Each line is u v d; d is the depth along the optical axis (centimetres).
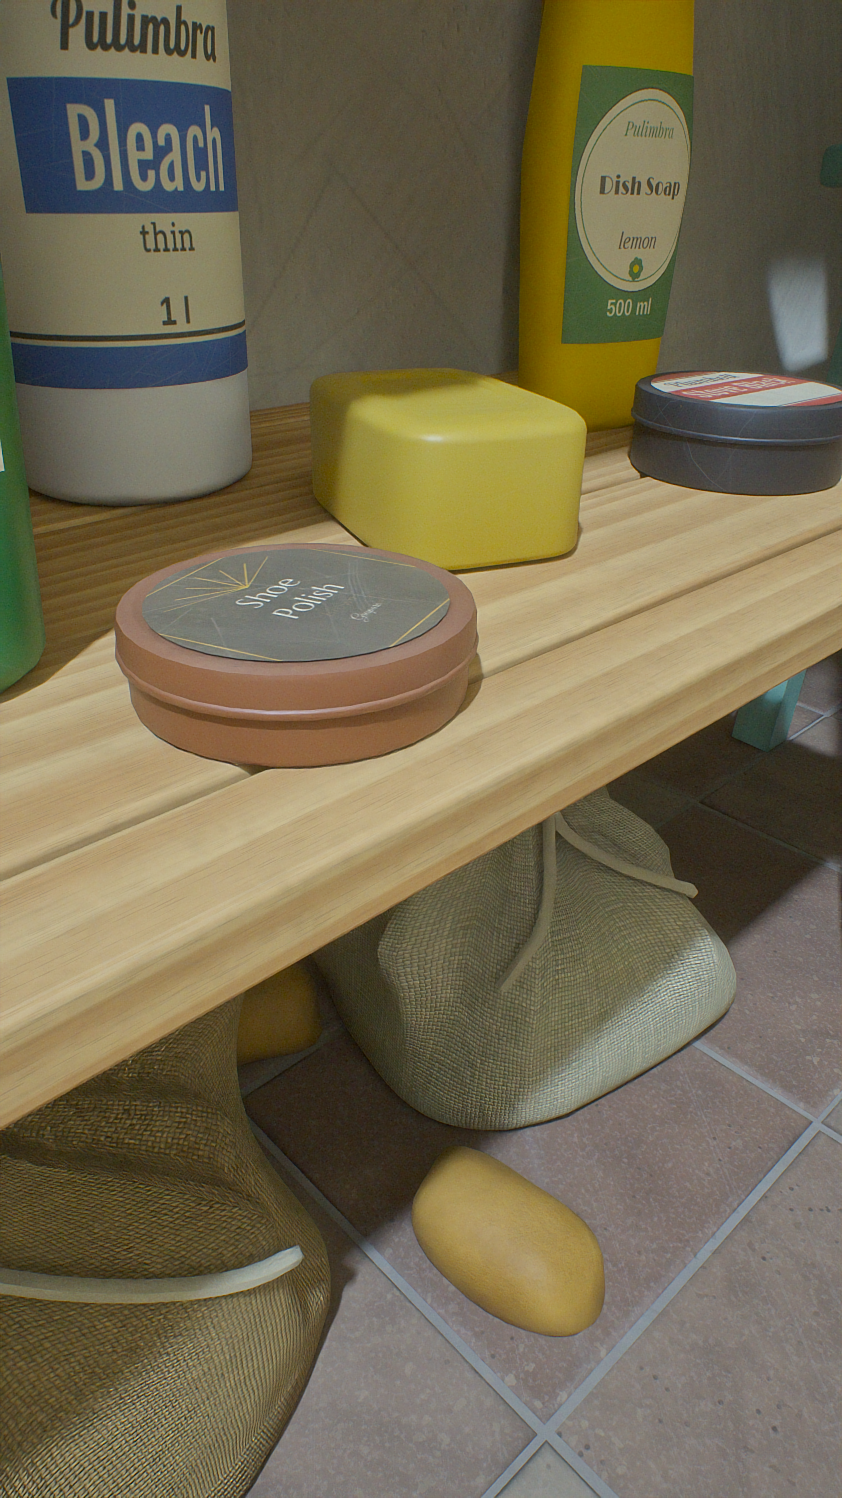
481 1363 37.9
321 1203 43.9
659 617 24.5
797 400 34.2
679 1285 40.7
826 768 77.3
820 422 33.2
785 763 77.9
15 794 17.1
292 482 35.0
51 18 25.2
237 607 19.4
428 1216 38.7
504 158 53.6
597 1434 35.7
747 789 74.4
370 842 16.2
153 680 17.8
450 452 25.1
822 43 69.3
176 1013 14.5
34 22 25.2
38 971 13.3
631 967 47.2
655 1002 47.6
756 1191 44.7
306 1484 34.0
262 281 46.4
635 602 25.4
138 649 17.8
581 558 28.3
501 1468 34.6
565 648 22.8
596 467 37.5
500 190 54.2
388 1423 35.8
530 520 26.8
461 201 52.6
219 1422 31.4
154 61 26.4
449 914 46.4
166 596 19.9
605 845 48.7
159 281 28.9
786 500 34.0
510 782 18.3
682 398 34.0
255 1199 30.2
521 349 41.8
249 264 45.6
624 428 43.7
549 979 45.3
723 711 23.4
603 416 42.4
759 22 63.8
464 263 54.4
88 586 25.8
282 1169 45.2
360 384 29.9
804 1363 37.9
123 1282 26.5
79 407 30.0
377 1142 46.6
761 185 70.5
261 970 15.4
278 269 46.7
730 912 61.8
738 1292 40.4
